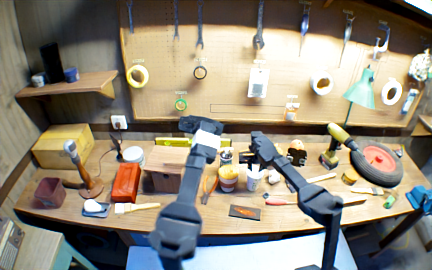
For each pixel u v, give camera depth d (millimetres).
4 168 747
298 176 619
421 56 839
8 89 760
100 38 873
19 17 715
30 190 872
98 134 1229
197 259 755
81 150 1041
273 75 1006
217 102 1091
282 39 895
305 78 1017
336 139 1046
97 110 1122
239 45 911
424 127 1178
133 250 756
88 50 902
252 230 841
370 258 1421
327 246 515
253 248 803
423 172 1596
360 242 1390
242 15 827
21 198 820
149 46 892
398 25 809
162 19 821
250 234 840
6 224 612
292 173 628
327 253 520
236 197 975
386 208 903
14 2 654
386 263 1370
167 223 429
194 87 1034
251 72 956
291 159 1125
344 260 740
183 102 1038
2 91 718
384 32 842
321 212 484
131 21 782
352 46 903
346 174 1040
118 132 1226
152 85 1015
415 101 1097
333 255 535
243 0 786
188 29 857
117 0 741
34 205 807
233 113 1136
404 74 982
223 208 924
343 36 874
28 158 940
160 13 804
